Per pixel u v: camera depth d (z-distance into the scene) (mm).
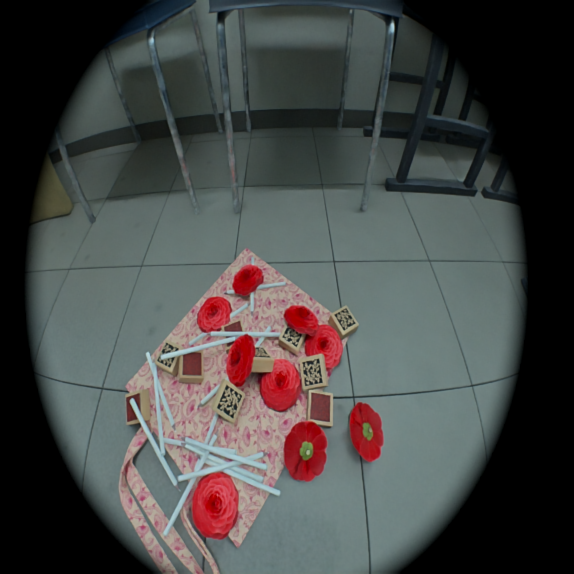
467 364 488
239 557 344
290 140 997
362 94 952
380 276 621
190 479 396
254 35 815
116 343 547
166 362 482
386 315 562
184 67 882
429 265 634
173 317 580
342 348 500
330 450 425
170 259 678
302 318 499
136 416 426
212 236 718
